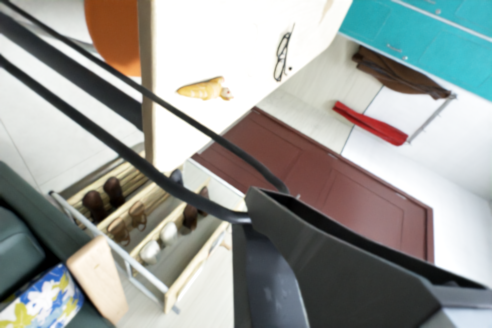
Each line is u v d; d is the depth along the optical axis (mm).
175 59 248
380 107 2547
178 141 347
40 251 691
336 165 2276
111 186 1293
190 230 1502
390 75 2209
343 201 1978
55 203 1206
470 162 2383
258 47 408
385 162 2504
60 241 620
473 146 2302
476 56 1584
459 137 2323
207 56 294
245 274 101
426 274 64
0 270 594
